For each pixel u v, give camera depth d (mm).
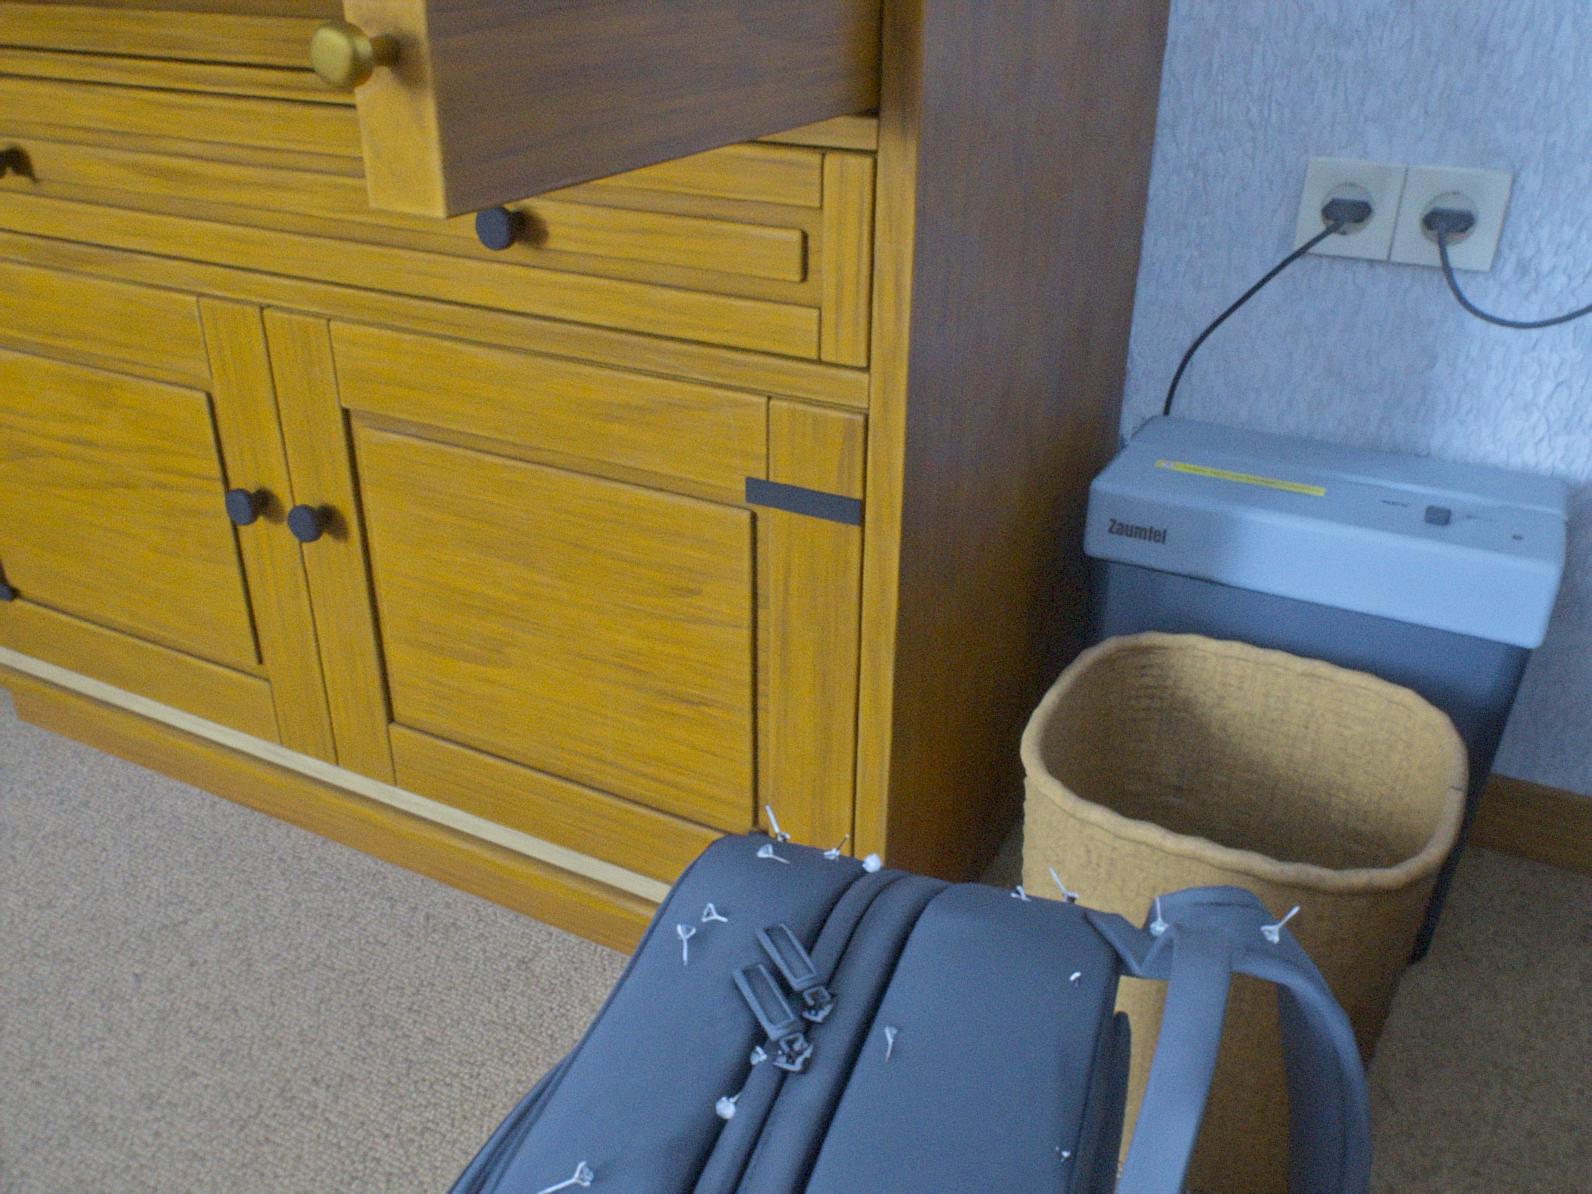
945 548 826
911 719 839
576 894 995
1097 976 393
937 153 683
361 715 1043
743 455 781
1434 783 848
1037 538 1009
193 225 916
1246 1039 784
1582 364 1004
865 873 463
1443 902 1014
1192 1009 312
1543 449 1039
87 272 990
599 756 938
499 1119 901
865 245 693
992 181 762
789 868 443
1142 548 985
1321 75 1009
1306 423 1114
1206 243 1095
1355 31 988
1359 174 1014
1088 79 879
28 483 1131
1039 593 1049
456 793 1027
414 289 847
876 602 778
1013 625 1002
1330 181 1025
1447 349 1043
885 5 641
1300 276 1072
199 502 1034
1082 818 766
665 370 784
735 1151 338
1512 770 1148
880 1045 367
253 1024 976
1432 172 991
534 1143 352
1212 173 1072
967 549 865
